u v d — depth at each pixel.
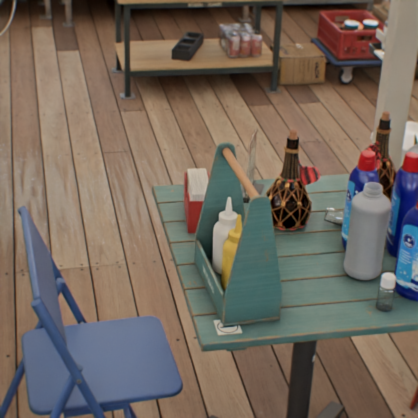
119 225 3.663
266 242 1.764
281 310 1.900
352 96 5.034
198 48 5.112
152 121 4.615
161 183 4.008
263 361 2.922
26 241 2.000
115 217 3.722
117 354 2.183
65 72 5.195
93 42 5.687
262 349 2.978
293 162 2.147
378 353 2.983
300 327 1.849
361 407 2.744
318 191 2.389
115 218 3.714
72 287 3.256
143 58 4.953
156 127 4.550
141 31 5.924
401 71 3.119
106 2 6.487
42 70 5.209
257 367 2.894
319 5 6.633
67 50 5.535
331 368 2.904
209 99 4.913
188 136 4.467
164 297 3.222
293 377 2.332
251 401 2.748
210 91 5.018
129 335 2.252
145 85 5.060
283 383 2.829
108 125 4.549
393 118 3.204
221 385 2.809
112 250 3.491
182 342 2.994
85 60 5.387
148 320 2.311
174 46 4.968
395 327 1.874
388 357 2.966
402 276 1.935
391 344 3.029
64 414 2.029
